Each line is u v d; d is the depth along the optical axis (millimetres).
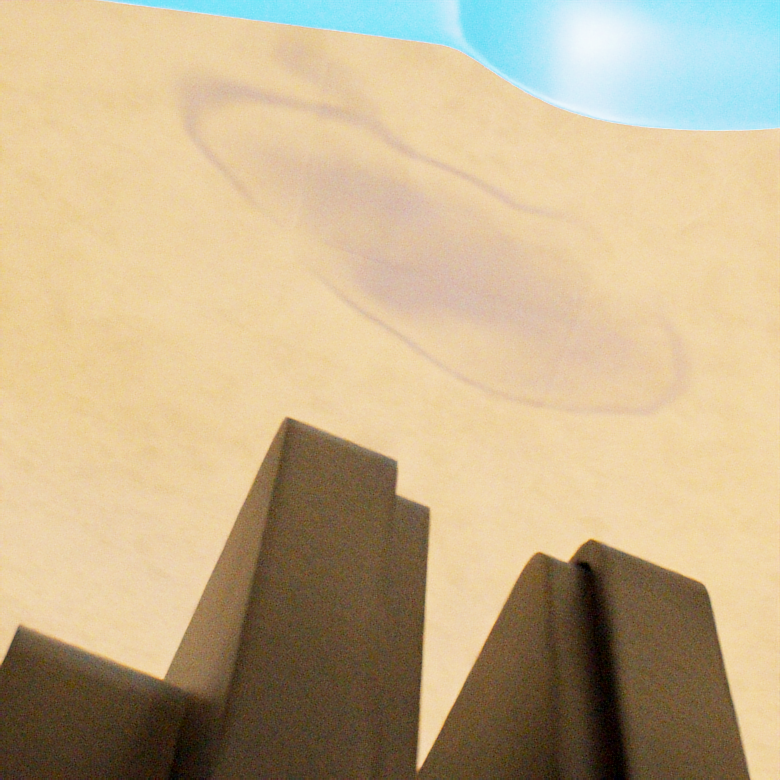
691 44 239
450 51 257
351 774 59
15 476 366
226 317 312
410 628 70
